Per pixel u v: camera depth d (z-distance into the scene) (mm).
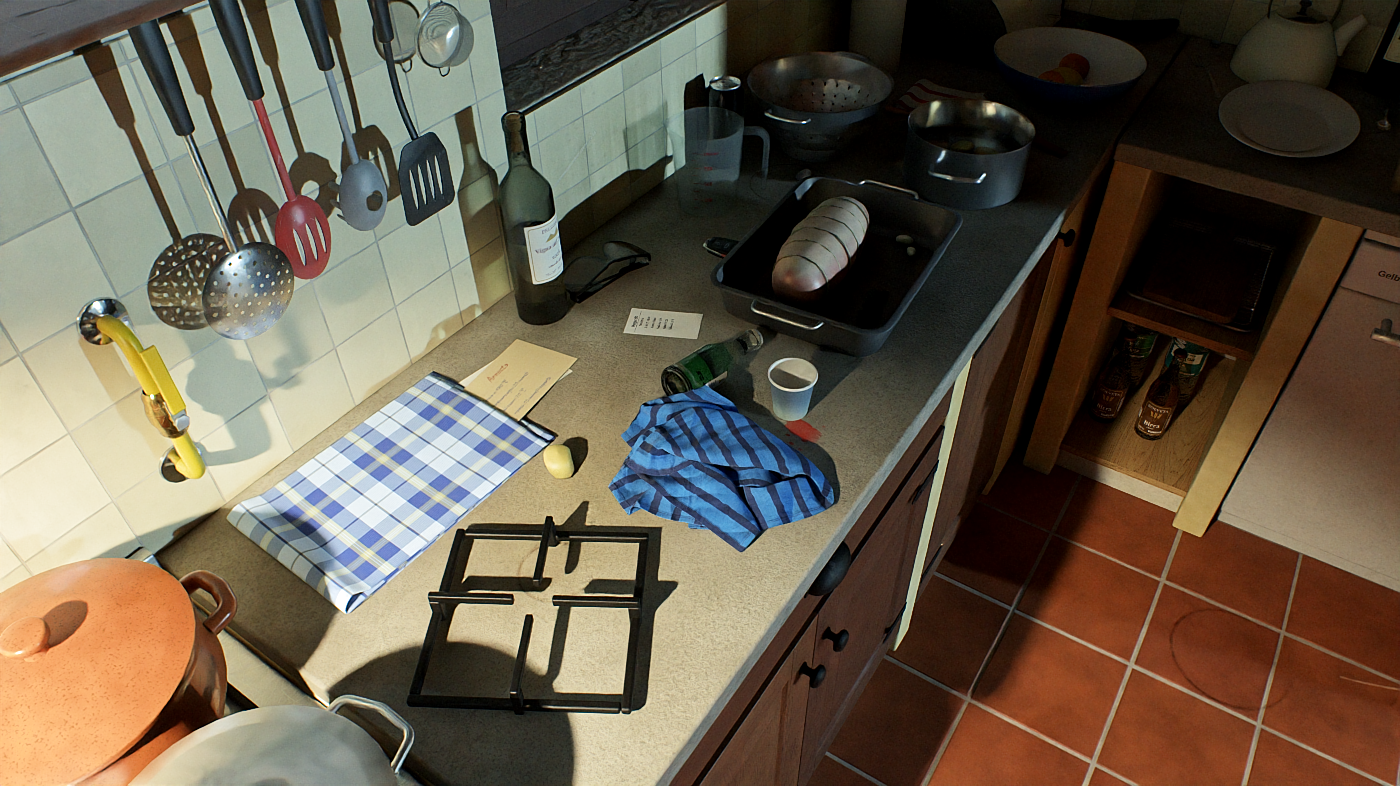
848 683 1639
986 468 2117
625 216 1550
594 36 1482
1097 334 2030
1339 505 1910
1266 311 1991
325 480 1111
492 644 947
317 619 972
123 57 812
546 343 1305
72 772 709
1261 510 2023
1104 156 1688
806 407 1174
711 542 1039
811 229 1340
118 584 829
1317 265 1670
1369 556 1935
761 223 1405
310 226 961
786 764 1444
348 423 1193
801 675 1300
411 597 991
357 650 943
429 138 1046
